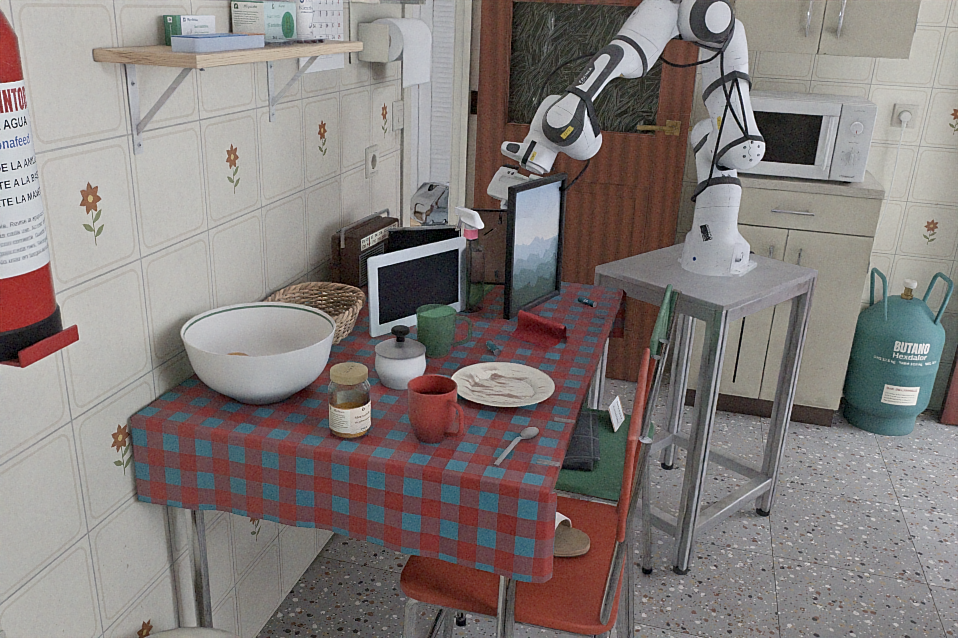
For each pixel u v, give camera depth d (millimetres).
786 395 2405
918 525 2548
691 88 2986
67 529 1303
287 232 1878
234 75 1588
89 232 1263
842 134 2733
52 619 1297
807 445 2993
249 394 1397
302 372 1412
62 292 1225
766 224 2882
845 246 2839
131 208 1350
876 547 2433
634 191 3175
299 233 1935
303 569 2213
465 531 1296
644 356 1583
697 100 3154
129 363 1397
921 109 2970
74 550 1325
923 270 3147
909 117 2959
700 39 1961
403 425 1413
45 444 1232
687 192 3276
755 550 2395
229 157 1608
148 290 1420
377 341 1752
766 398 3088
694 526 2227
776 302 2179
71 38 1177
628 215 3206
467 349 1732
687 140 3069
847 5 2653
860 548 2425
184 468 1399
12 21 1075
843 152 2750
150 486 1430
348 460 1312
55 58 1153
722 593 2212
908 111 2990
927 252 3122
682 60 2964
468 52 3205
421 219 4210
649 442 1292
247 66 1628
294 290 1841
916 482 2784
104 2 1230
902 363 2956
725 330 2029
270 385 1389
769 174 2833
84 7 1193
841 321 2925
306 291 1860
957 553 2422
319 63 1905
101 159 1268
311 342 1572
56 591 1297
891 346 2955
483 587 1498
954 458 2948
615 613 1449
